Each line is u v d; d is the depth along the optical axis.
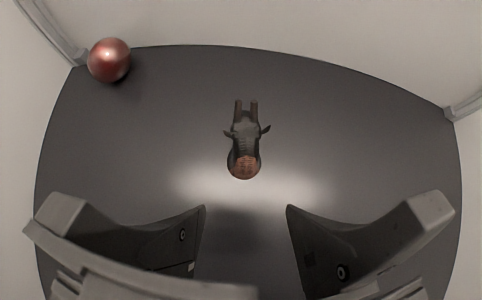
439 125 0.332
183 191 0.255
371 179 0.275
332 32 0.262
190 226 0.098
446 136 0.324
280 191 0.263
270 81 0.317
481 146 0.210
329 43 0.290
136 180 0.254
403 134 0.308
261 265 0.230
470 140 0.262
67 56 0.267
